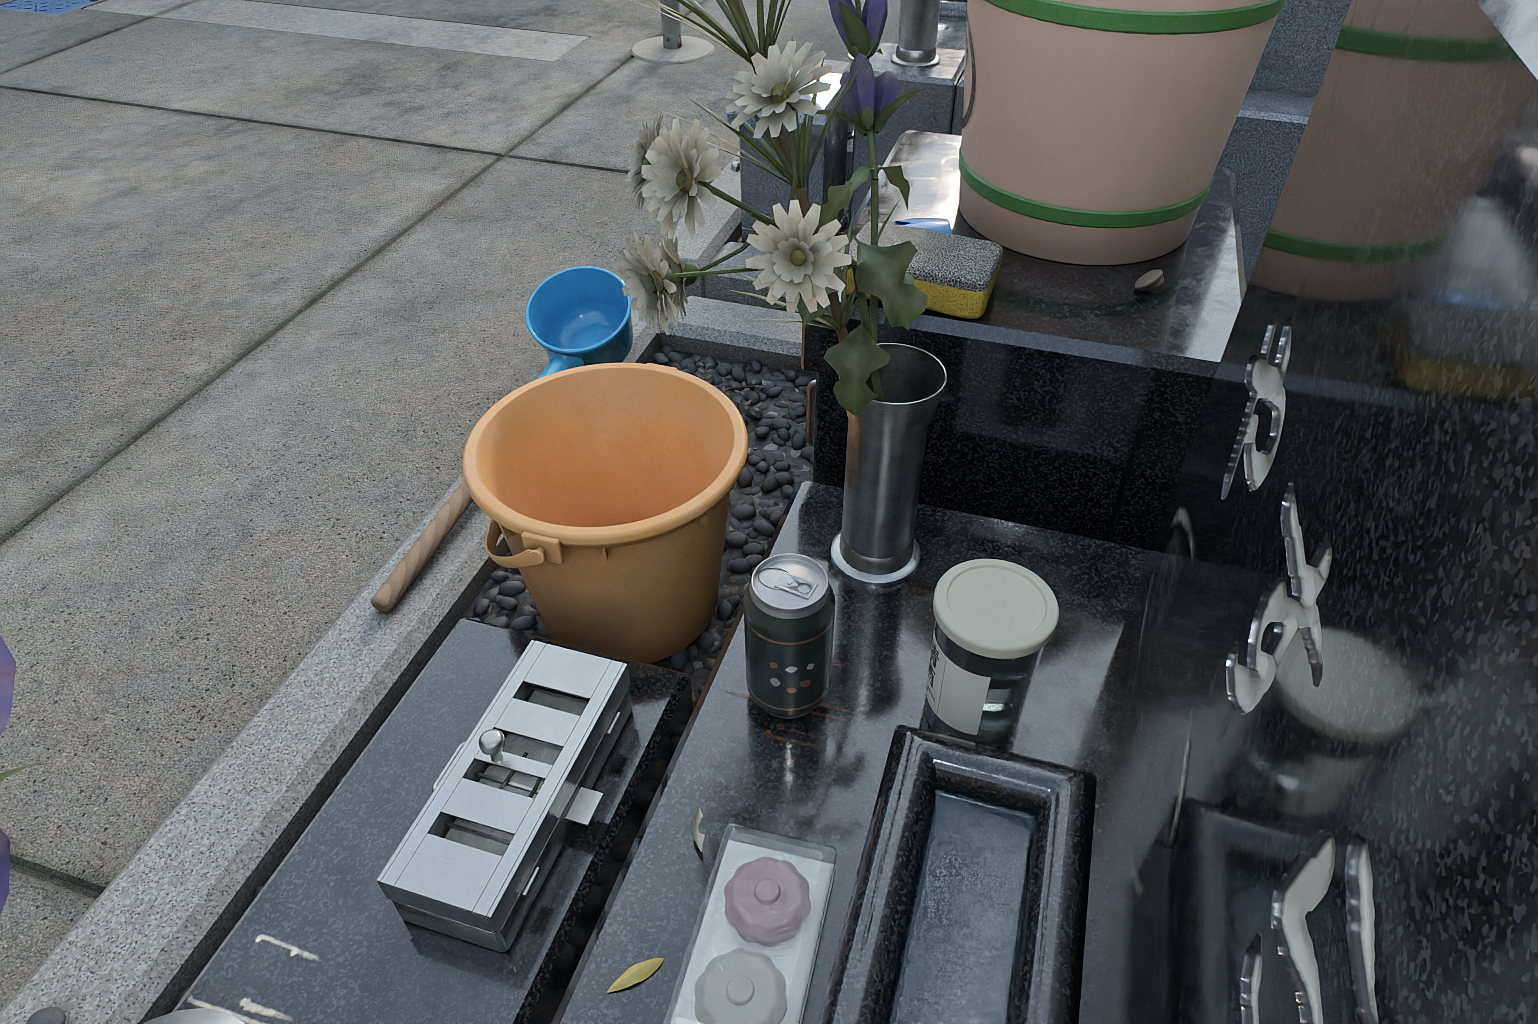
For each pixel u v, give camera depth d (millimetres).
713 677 633
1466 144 255
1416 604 228
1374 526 264
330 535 1167
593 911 634
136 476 1246
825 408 789
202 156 1998
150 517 1189
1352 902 232
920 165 902
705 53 2481
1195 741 409
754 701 617
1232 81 677
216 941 675
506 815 595
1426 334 256
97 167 1955
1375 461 273
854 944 444
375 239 1731
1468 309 234
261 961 579
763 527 987
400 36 2591
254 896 704
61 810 894
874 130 582
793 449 1095
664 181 380
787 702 586
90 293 1586
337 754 767
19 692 993
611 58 2468
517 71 2391
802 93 379
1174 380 671
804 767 582
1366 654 251
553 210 1822
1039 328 692
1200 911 350
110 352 1458
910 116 1283
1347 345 318
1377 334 292
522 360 1448
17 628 1056
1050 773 511
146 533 1168
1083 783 507
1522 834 169
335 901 606
